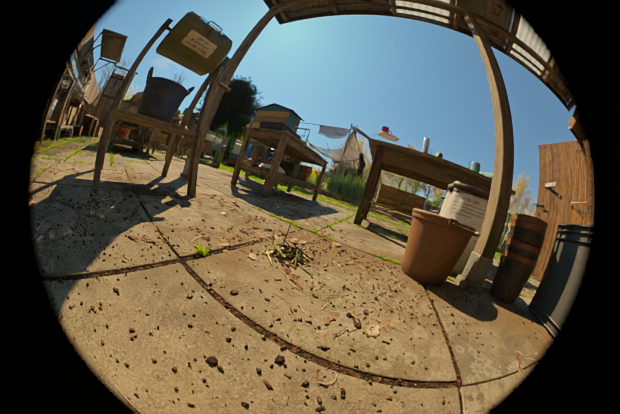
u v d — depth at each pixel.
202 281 0.253
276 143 2.001
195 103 0.817
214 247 0.384
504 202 0.409
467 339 0.174
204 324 0.160
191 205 0.613
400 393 0.093
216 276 0.278
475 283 0.439
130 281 0.144
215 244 0.400
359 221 1.442
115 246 0.180
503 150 0.406
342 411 0.074
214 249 0.376
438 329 0.234
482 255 0.443
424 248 0.500
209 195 0.873
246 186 1.819
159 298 0.157
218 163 3.425
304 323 0.233
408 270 0.545
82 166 0.323
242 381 0.098
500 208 0.418
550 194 0.620
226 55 0.655
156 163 1.354
